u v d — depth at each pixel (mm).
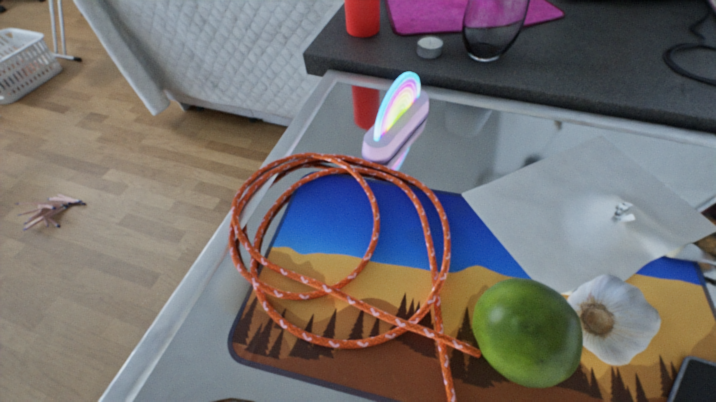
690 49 463
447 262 284
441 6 558
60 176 1574
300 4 1055
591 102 405
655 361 241
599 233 298
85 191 1513
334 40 504
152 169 1585
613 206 307
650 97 401
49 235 1373
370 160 367
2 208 1466
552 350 185
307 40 1177
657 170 355
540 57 461
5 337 1128
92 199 1484
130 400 237
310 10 1066
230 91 1537
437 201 326
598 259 290
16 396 1020
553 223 314
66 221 1414
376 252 301
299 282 286
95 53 2257
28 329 1142
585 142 381
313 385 240
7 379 1049
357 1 462
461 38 498
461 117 415
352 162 373
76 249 1329
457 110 424
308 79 1309
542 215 320
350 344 248
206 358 253
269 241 314
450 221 319
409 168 366
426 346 252
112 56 1417
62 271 1272
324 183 352
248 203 337
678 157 365
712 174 349
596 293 226
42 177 1573
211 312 275
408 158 375
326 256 300
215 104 1704
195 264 297
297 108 1445
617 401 227
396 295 276
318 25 1109
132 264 1282
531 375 190
